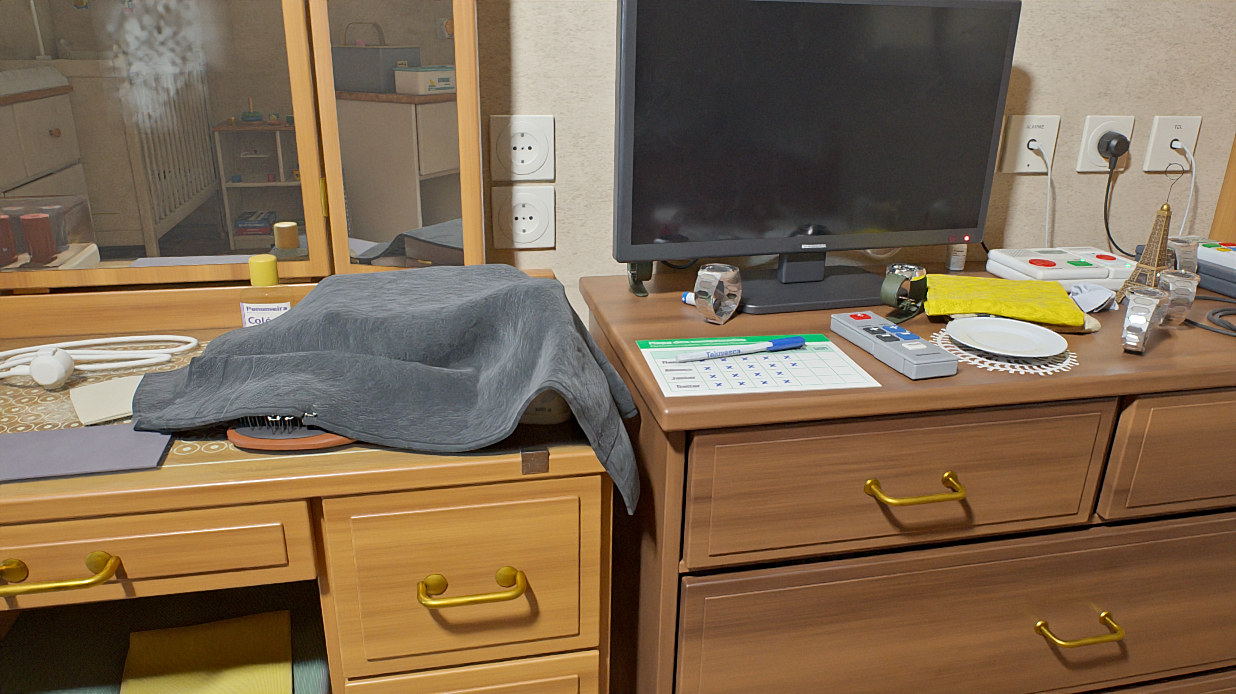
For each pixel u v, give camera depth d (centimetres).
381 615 77.9
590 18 104.9
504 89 105.7
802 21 95.5
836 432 80.3
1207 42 123.9
